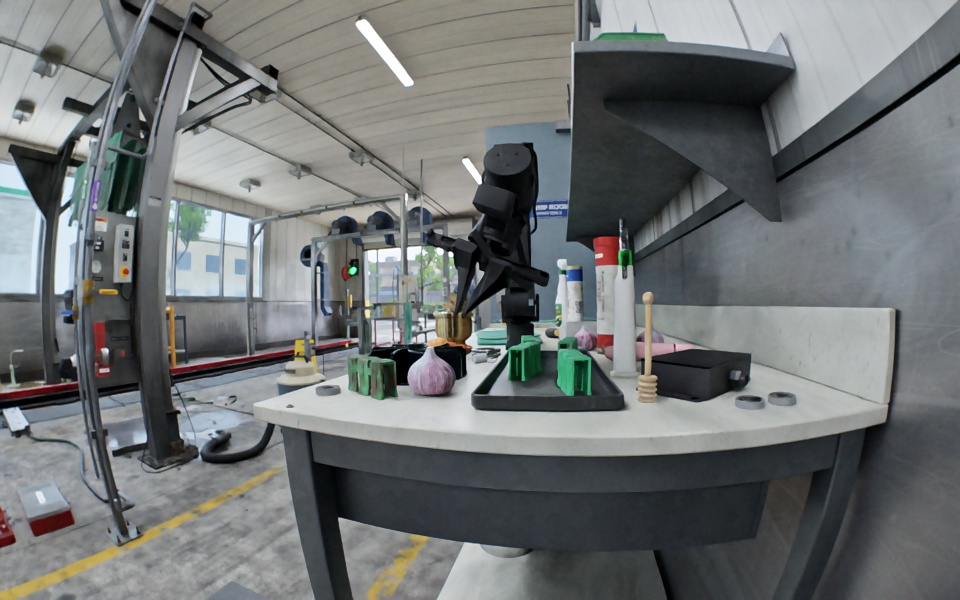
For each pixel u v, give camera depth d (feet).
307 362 8.894
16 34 2.963
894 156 0.541
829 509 0.682
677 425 0.862
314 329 29.890
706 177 2.201
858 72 0.588
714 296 2.232
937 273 0.426
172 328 16.200
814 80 0.847
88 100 8.222
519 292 2.478
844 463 0.678
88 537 2.734
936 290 0.433
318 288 35.736
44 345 8.874
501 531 1.115
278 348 28.044
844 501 0.664
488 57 11.215
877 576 0.427
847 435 0.682
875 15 0.391
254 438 8.088
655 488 0.863
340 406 1.181
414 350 1.720
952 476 0.272
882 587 0.380
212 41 6.662
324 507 1.168
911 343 0.539
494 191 1.308
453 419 1.055
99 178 3.160
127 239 5.451
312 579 1.150
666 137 1.446
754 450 0.788
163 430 6.040
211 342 22.580
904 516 0.417
